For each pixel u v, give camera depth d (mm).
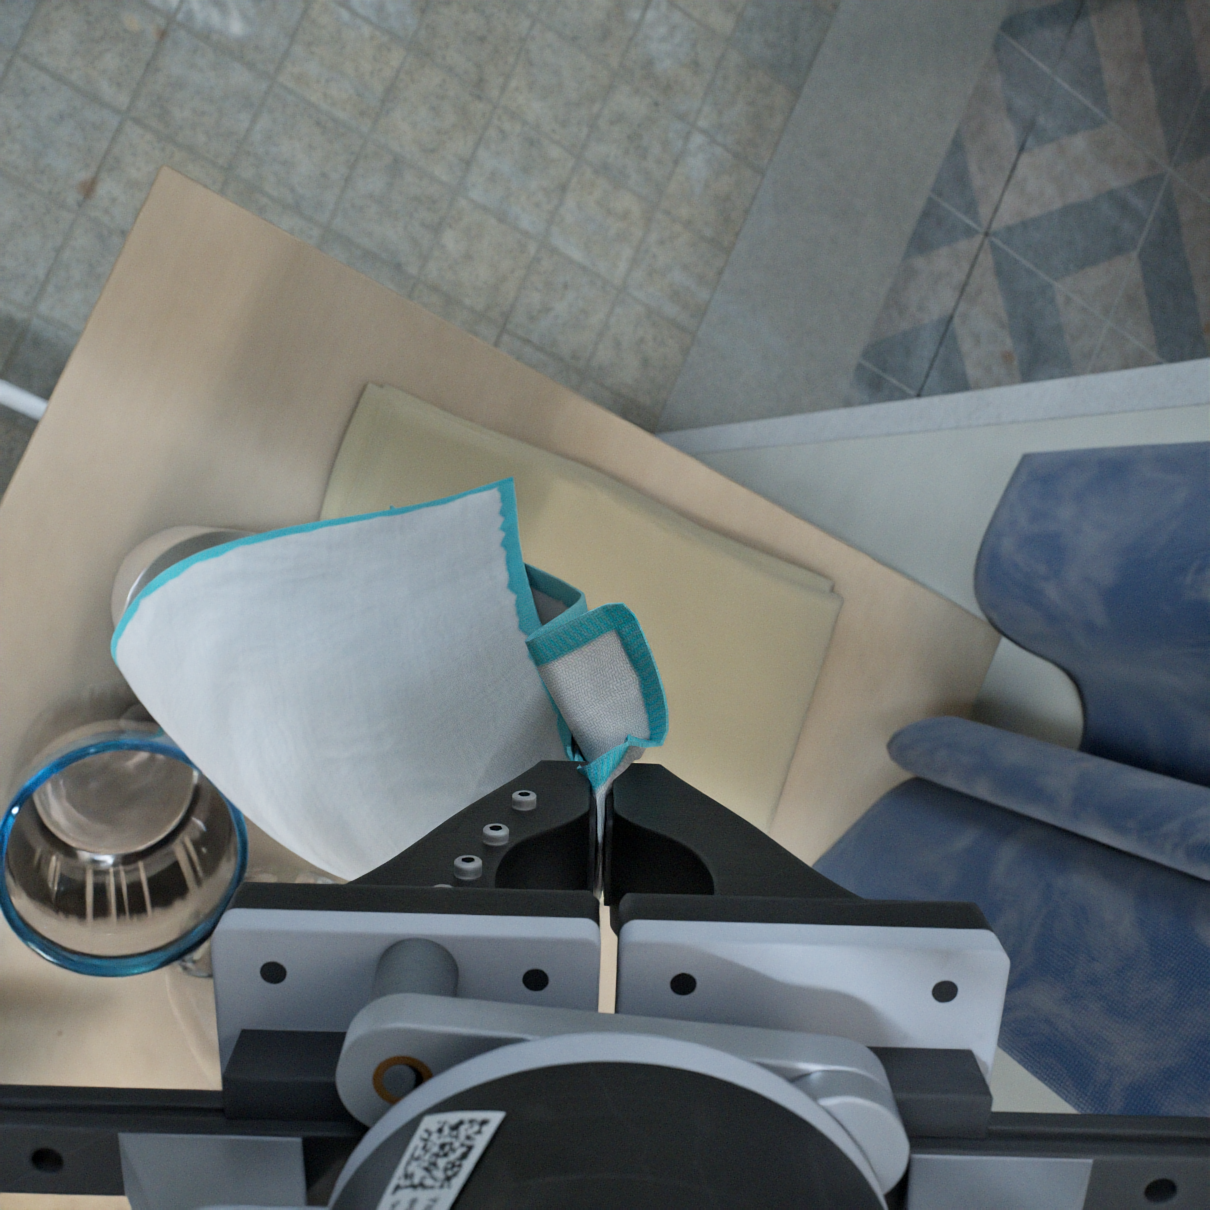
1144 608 538
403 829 259
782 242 1398
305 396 551
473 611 293
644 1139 100
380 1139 112
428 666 284
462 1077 111
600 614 207
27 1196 536
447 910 140
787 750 653
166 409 530
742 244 1379
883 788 687
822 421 1042
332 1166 133
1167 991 431
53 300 1125
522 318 1292
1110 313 1583
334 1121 134
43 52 1104
